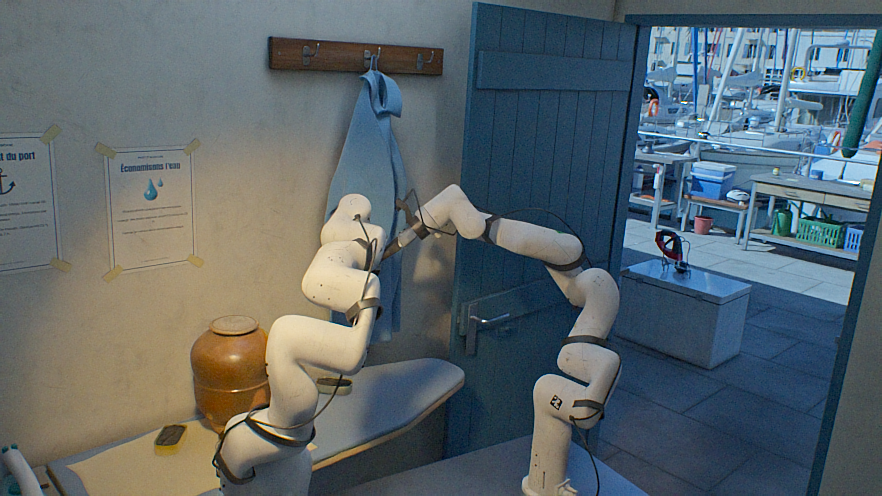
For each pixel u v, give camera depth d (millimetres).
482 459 1935
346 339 1235
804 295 6201
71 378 1628
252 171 1829
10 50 1400
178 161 1686
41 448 1617
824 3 2217
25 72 1426
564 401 1679
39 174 1485
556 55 2372
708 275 4843
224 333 1672
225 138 1756
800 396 4227
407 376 2146
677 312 4629
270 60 1781
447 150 2299
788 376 4500
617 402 4013
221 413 1686
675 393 4168
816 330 5355
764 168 14496
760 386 4331
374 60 1993
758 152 14906
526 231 1806
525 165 2383
